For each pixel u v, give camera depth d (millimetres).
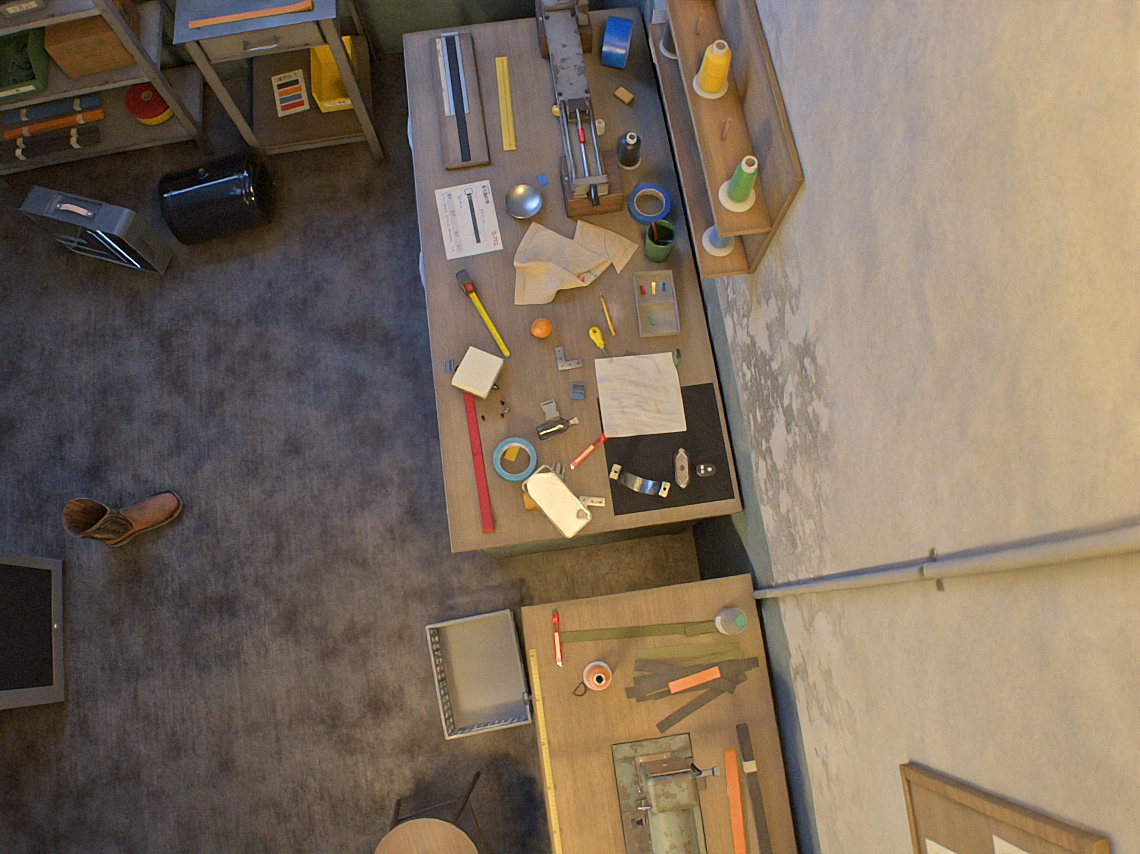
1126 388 589
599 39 2237
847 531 1252
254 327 2849
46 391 2792
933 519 954
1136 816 610
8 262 2925
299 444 2740
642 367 1986
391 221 2952
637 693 1810
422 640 2575
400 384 2793
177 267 2911
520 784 2462
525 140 2152
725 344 1891
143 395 2786
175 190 2684
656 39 1694
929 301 895
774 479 1630
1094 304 615
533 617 1857
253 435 2748
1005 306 745
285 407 2773
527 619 1856
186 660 2556
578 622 1854
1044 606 735
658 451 1933
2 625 2243
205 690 2532
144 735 2494
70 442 2743
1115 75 545
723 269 1556
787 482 1543
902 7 842
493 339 2008
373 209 2965
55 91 2540
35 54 2480
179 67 2977
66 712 2509
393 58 3138
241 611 2598
